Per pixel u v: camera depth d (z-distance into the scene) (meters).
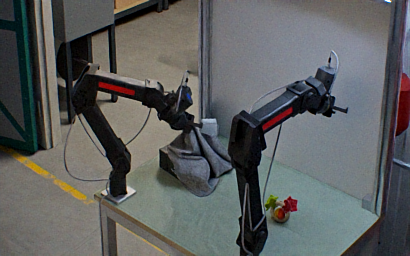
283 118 2.265
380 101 2.570
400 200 3.121
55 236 4.076
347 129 2.698
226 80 3.021
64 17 4.802
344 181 2.776
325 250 2.508
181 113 2.634
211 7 2.947
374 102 2.588
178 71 5.785
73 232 4.108
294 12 2.700
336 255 2.486
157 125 5.094
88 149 4.830
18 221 4.182
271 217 2.636
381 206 2.647
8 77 4.620
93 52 6.068
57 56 5.096
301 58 2.741
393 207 3.149
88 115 2.614
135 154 4.785
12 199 4.358
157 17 6.693
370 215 2.672
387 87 2.489
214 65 3.040
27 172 4.599
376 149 2.639
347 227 2.613
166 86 5.574
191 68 5.831
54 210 4.275
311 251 2.503
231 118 3.065
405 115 2.777
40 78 4.630
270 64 2.846
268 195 2.773
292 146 2.894
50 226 4.150
